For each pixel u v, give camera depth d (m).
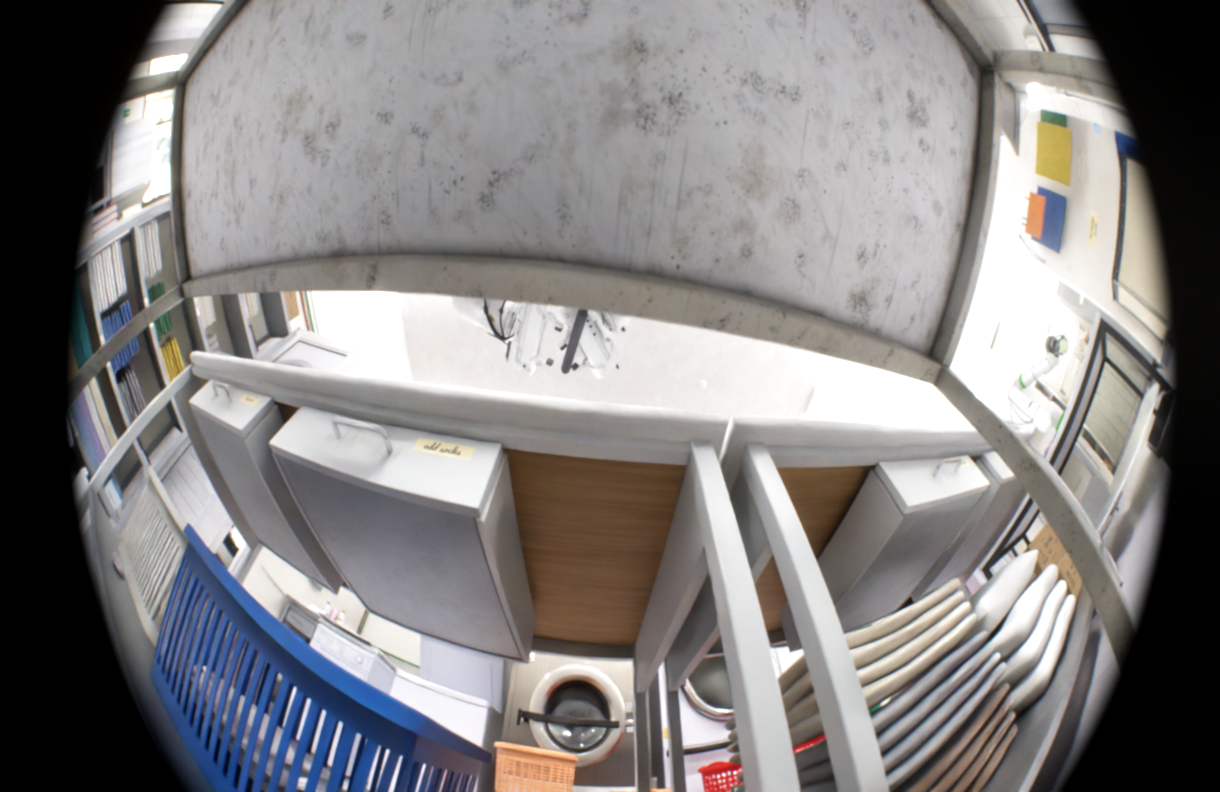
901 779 0.120
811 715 0.266
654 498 0.518
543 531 0.557
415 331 3.500
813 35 0.142
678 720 0.627
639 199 0.208
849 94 0.160
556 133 0.186
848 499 0.552
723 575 0.290
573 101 0.177
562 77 0.168
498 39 0.151
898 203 0.194
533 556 0.594
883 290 0.231
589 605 0.686
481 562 0.395
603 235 0.219
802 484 0.520
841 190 0.196
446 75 0.158
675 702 0.669
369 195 0.190
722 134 0.186
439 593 0.453
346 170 0.177
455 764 0.247
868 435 0.476
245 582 0.945
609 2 0.143
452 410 0.438
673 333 3.588
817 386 3.914
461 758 0.267
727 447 0.482
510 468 0.488
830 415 4.136
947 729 0.135
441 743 0.208
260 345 1.288
